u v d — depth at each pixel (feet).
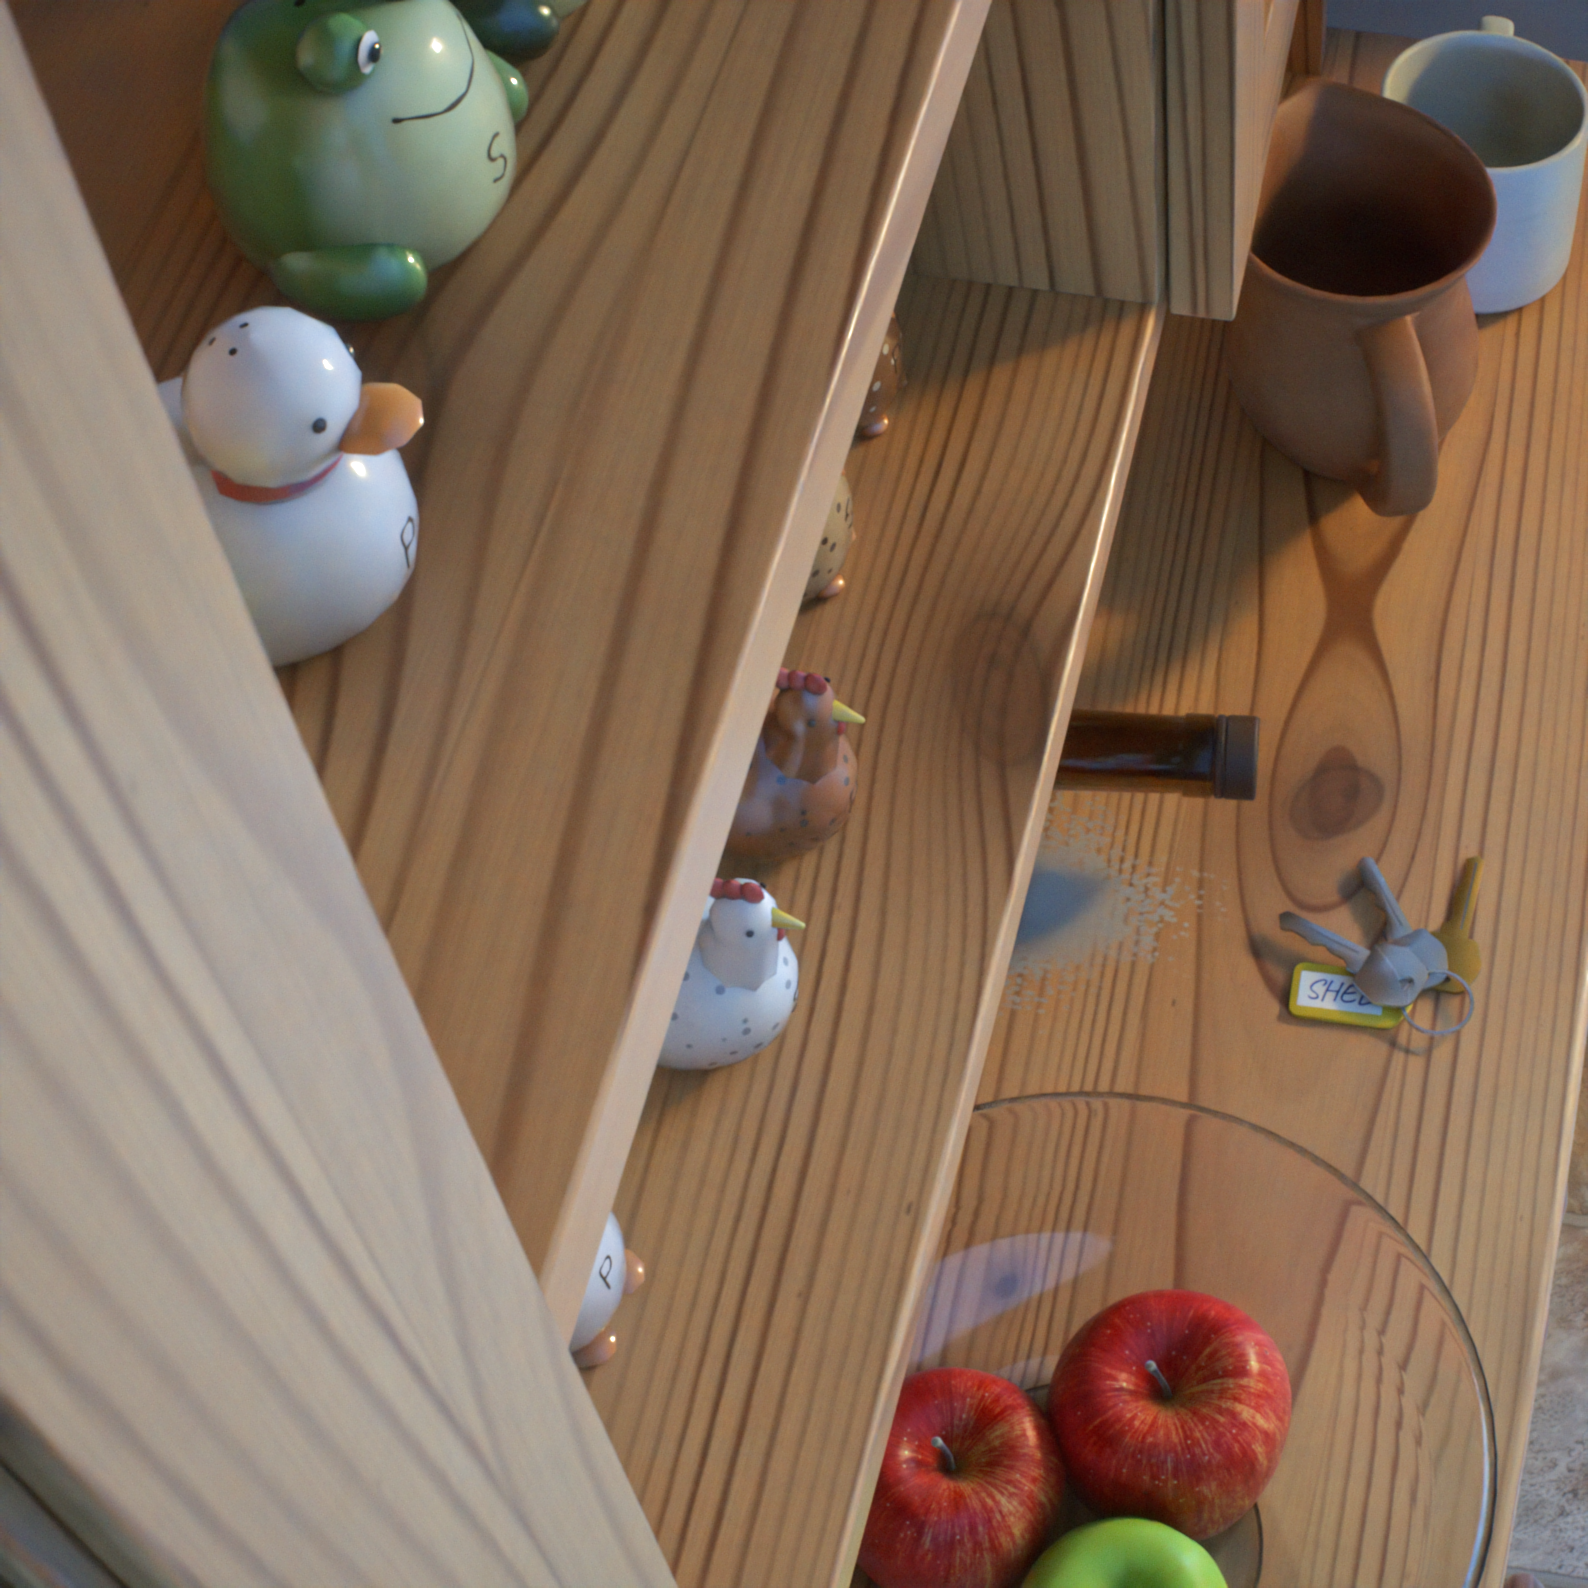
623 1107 1.234
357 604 1.299
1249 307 3.509
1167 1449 2.771
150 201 1.535
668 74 1.546
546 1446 0.950
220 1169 0.647
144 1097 0.601
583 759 1.300
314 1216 0.710
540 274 1.470
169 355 1.467
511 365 1.437
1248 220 2.651
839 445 1.437
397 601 1.361
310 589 1.278
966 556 2.463
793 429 1.394
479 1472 0.879
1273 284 3.364
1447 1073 3.237
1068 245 2.563
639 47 1.561
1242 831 3.442
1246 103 2.491
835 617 2.441
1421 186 3.498
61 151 0.500
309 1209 0.706
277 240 1.422
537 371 1.433
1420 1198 3.156
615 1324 2.106
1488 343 3.827
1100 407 2.540
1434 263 3.621
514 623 1.346
